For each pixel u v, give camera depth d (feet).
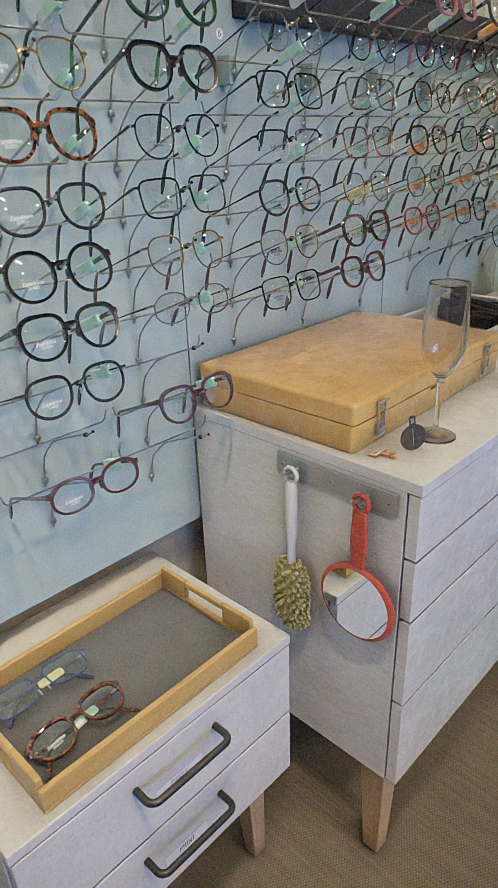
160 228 2.980
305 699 3.605
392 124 4.031
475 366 3.543
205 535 3.764
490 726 4.511
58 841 2.284
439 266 4.946
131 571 3.552
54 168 2.537
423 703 3.277
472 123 4.719
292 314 3.836
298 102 2.995
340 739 3.499
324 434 2.894
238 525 3.502
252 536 3.447
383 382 2.975
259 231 3.448
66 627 2.984
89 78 2.540
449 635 3.279
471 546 3.152
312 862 3.696
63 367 2.812
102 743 2.393
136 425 3.201
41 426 2.814
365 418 2.811
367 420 2.834
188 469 3.557
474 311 4.568
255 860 3.717
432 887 3.552
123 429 3.148
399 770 3.294
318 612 3.269
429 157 4.433
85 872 2.440
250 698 2.954
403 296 4.687
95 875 2.489
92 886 2.494
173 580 3.271
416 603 2.843
